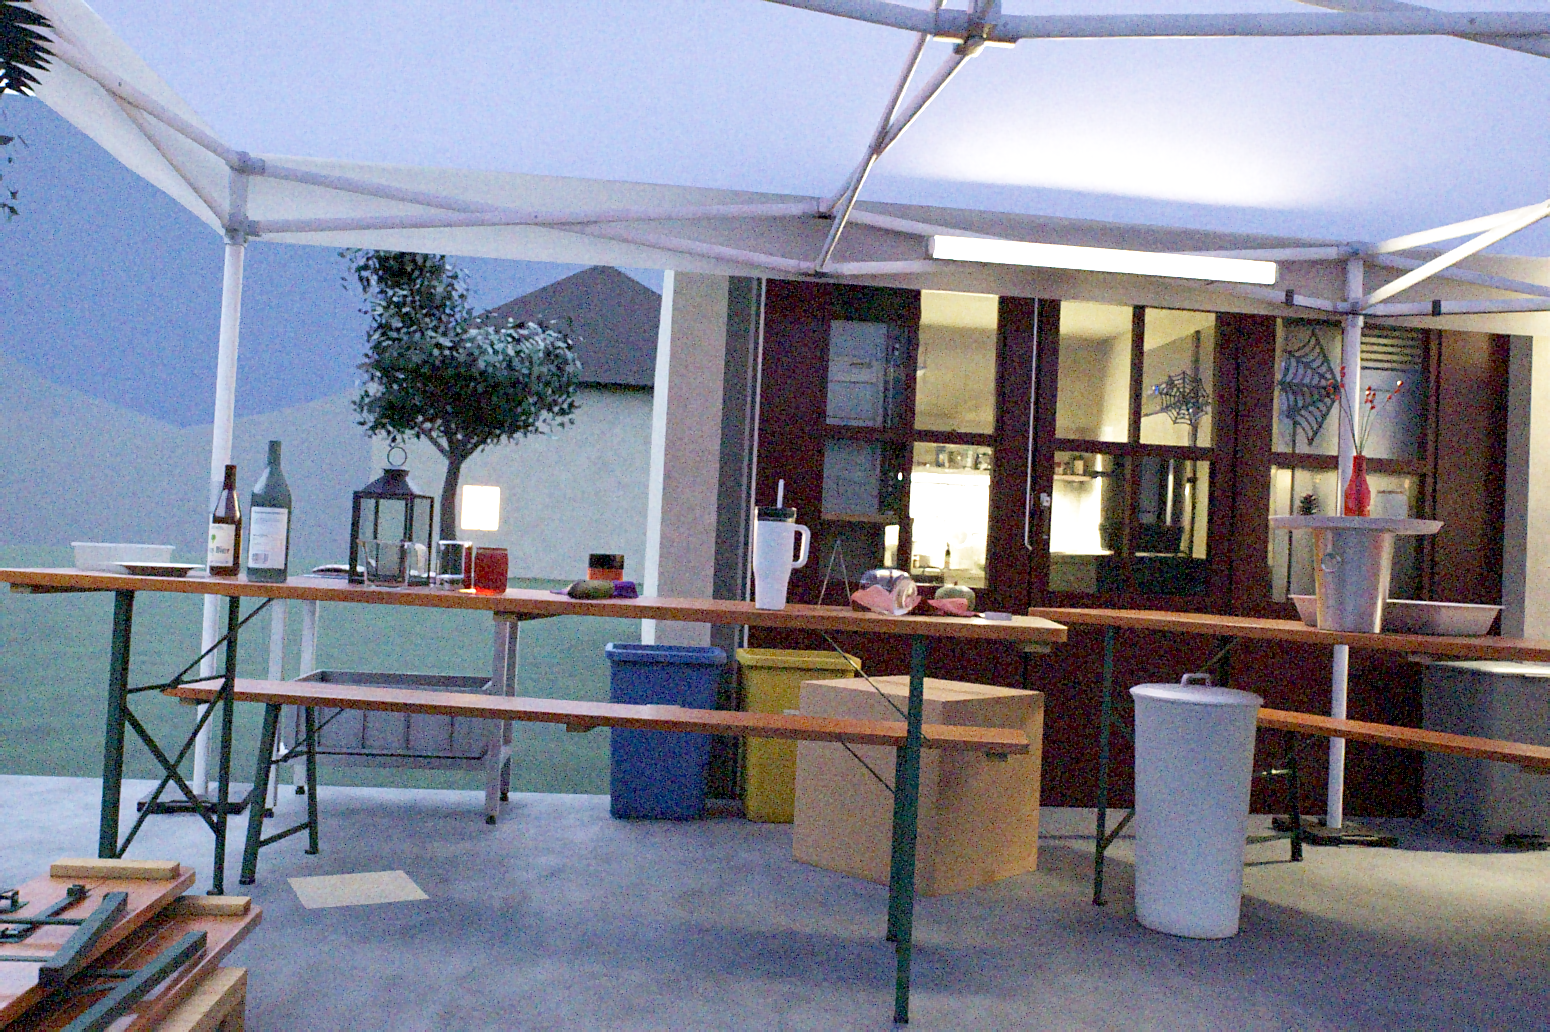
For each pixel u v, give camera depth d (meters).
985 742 3.000
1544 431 4.827
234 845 3.536
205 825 3.757
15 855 3.301
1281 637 2.982
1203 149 3.990
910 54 2.819
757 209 4.257
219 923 2.269
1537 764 3.200
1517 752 3.264
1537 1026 2.572
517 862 3.516
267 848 3.523
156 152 3.498
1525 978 2.893
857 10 2.283
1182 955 2.954
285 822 3.853
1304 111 3.806
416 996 2.438
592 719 3.115
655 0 3.429
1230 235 4.491
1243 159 4.039
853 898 3.318
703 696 4.180
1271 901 3.495
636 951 2.786
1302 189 4.200
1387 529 2.861
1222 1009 2.592
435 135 4.020
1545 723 4.438
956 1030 2.404
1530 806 4.434
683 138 4.008
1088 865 3.825
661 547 4.591
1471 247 3.821
